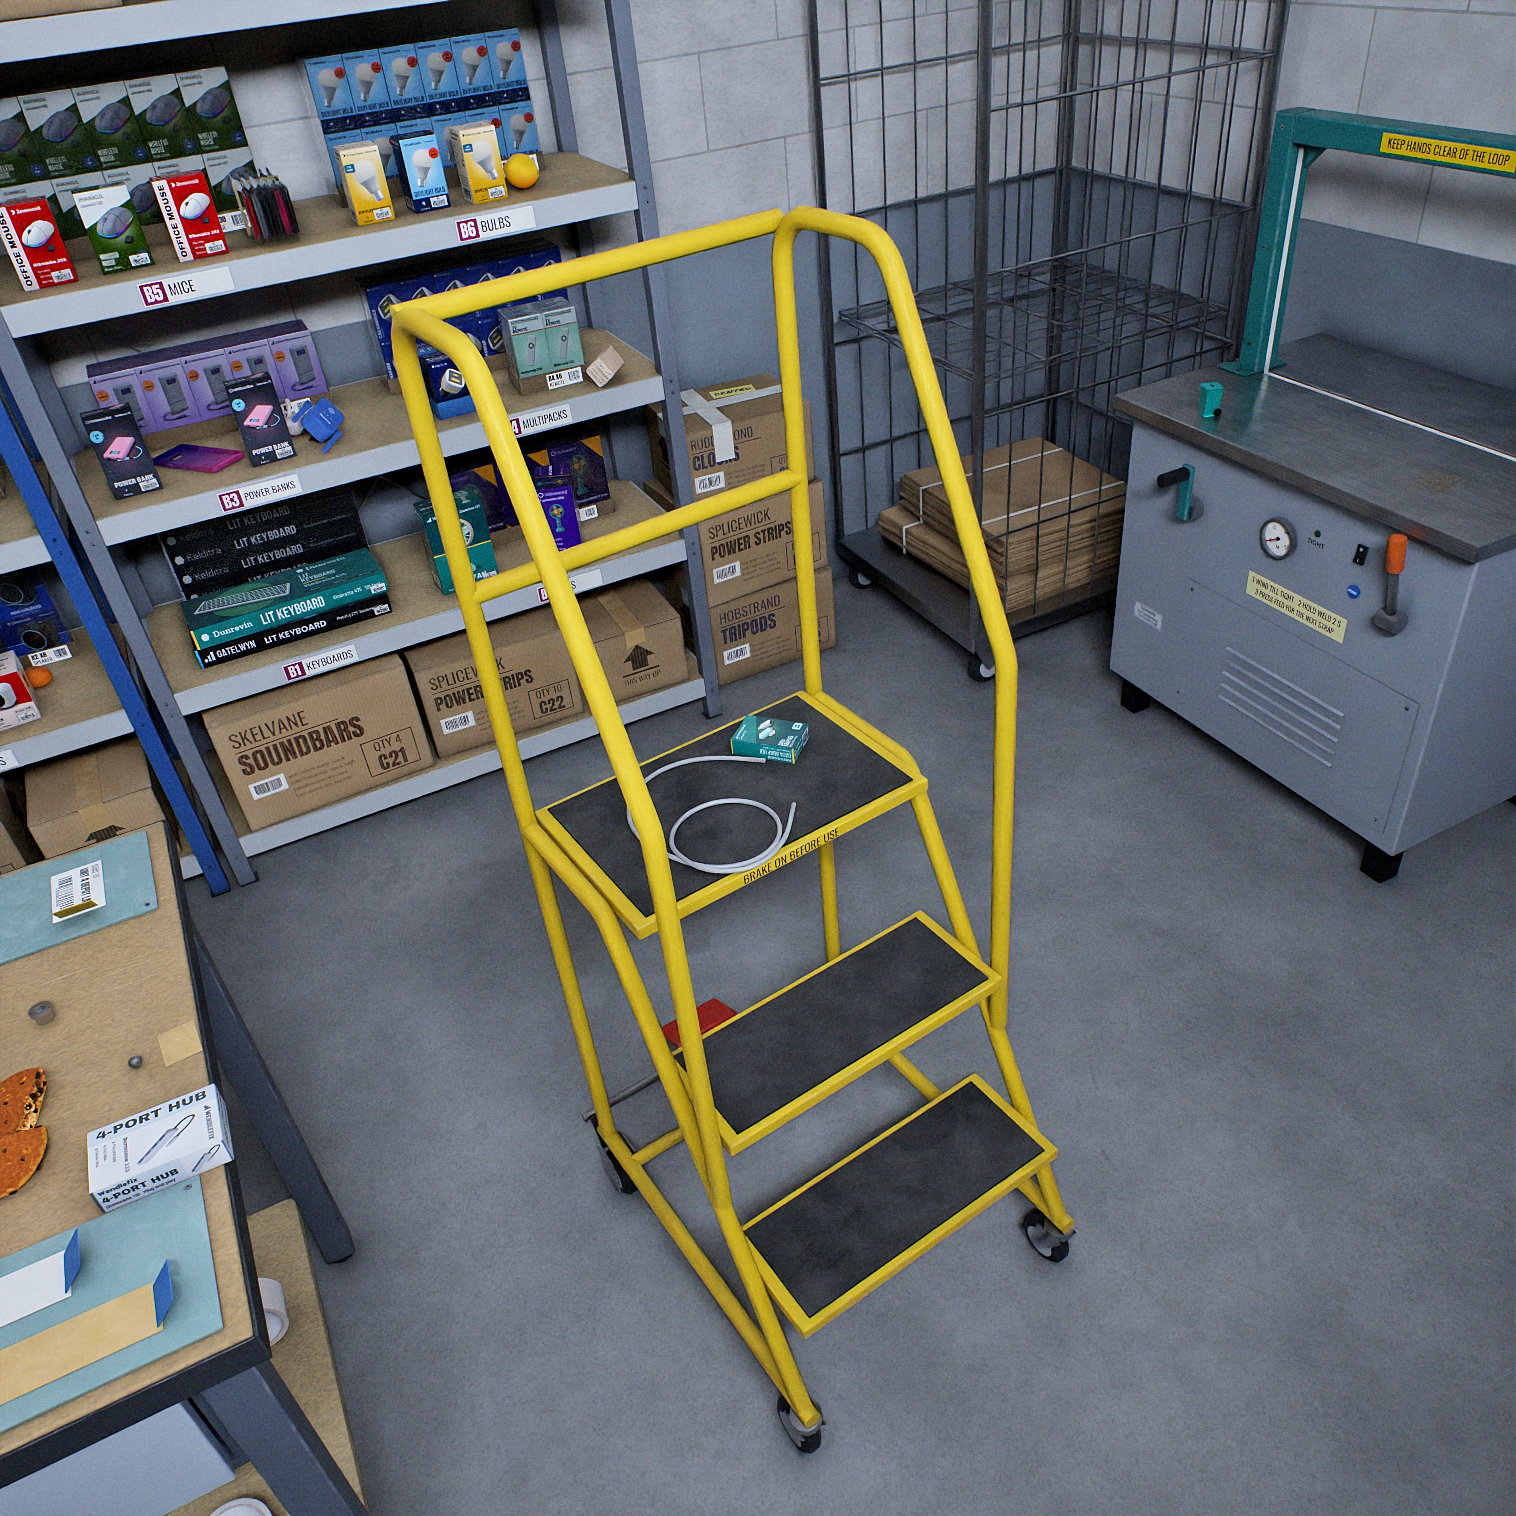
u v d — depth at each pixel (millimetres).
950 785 2803
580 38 2595
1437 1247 1821
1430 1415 1635
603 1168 2059
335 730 2669
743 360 3143
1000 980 1620
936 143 3086
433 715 2788
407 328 1145
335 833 2861
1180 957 2324
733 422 2887
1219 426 2367
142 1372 934
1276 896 2430
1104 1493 1594
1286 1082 2077
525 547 2847
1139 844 2587
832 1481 1634
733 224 1352
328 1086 2253
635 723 3118
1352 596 2212
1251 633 2474
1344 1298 1772
